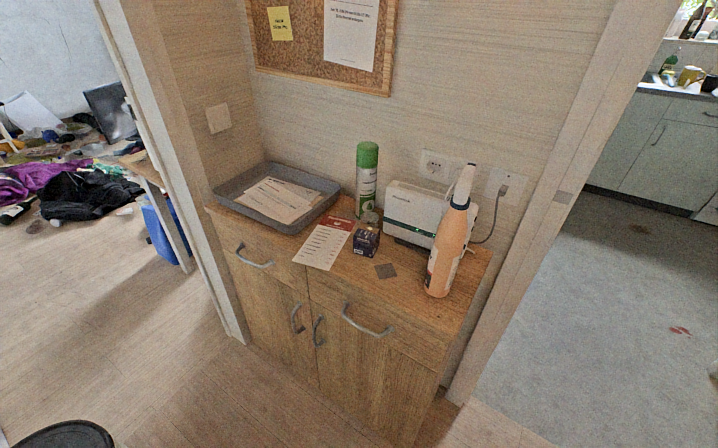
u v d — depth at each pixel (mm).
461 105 697
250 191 1006
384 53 719
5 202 2354
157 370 1402
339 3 717
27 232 2134
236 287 1189
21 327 1562
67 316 1616
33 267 1881
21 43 3193
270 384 1361
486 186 751
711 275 1912
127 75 808
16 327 1561
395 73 743
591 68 534
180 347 1490
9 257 1944
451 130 738
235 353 1471
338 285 778
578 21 524
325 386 1200
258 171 1090
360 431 1225
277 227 858
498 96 647
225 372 1399
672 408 1308
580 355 1488
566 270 1927
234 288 1296
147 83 777
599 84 539
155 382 1360
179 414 1263
